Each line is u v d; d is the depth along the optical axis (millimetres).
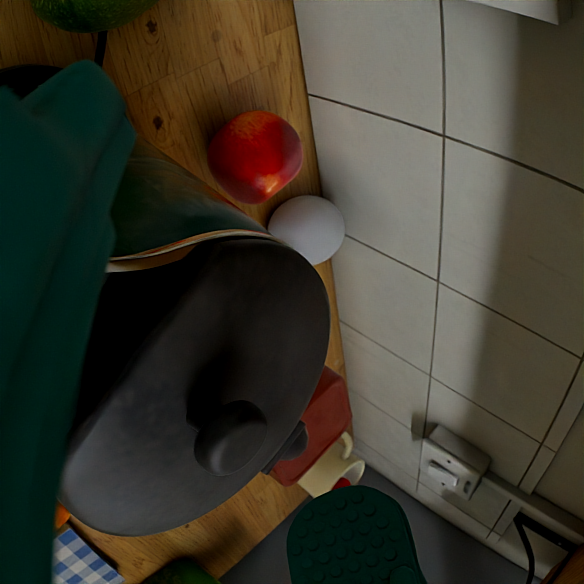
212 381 151
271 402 180
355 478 698
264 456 198
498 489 584
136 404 135
